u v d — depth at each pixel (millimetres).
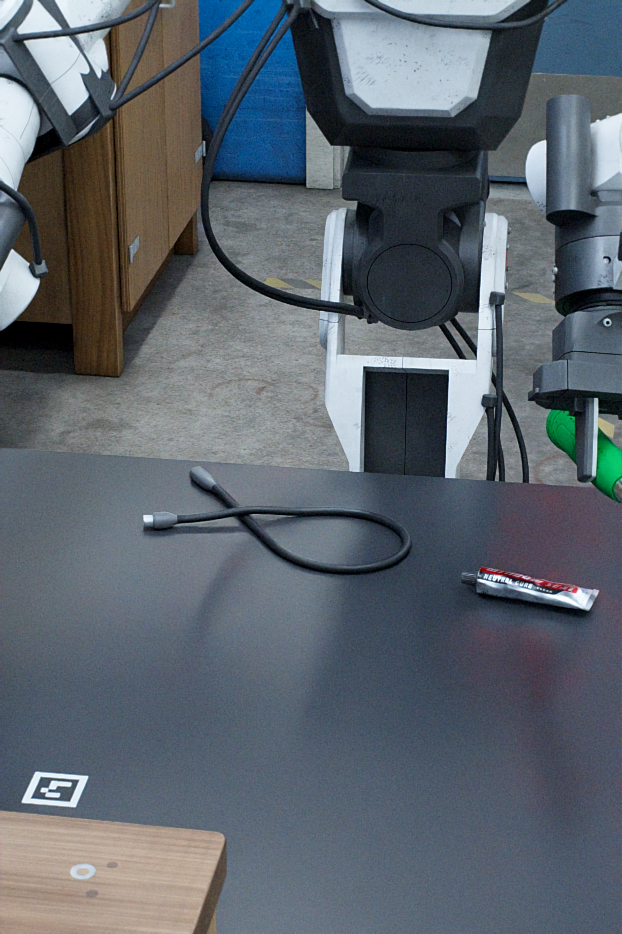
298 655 1861
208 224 2078
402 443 2257
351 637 1887
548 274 4854
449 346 4501
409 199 2151
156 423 4179
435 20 2025
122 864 925
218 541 2041
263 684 1821
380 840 1629
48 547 2032
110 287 4289
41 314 4348
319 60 2090
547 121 1766
